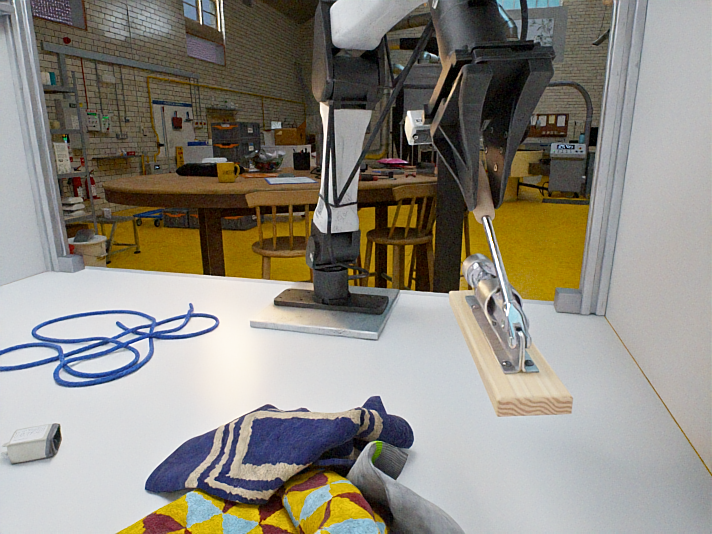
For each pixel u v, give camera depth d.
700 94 0.495
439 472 0.434
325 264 0.797
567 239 5.593
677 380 0.510
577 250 5.057
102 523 0.376
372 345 0.701
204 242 2.852
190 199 2.013
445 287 2.296
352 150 0.690
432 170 2.483
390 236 2.295
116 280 1.025
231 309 0.850
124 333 0.724
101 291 0.952
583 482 0.419
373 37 0.594
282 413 0.430
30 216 1.050
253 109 12.436
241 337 0.731
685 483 0.415
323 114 0.682
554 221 6.764
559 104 13.901
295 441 0.396
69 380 0.601
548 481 0.421
